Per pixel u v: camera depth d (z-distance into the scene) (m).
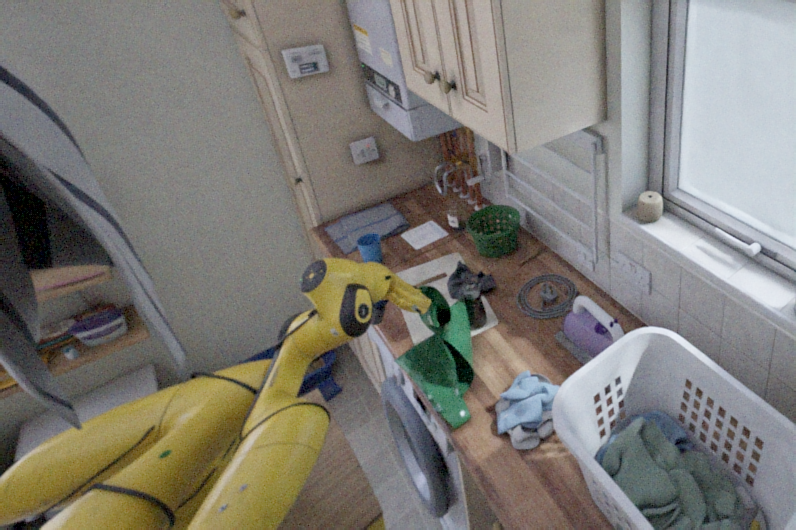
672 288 1.541
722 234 1.435
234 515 0.866
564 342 1.620
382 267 1.286
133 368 2.343
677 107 1.484
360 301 1.152
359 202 2.223
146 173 2.119
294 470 0.915
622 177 1.559
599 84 1.453
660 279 1.571
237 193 2.313
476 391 1.472
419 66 1.585
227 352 2.520
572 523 1.188
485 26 1.206
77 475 1.031
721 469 1.277
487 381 1.500
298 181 2.069
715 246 1.471
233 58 2.152
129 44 1.984
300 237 2.548
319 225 2.135
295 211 2.493
